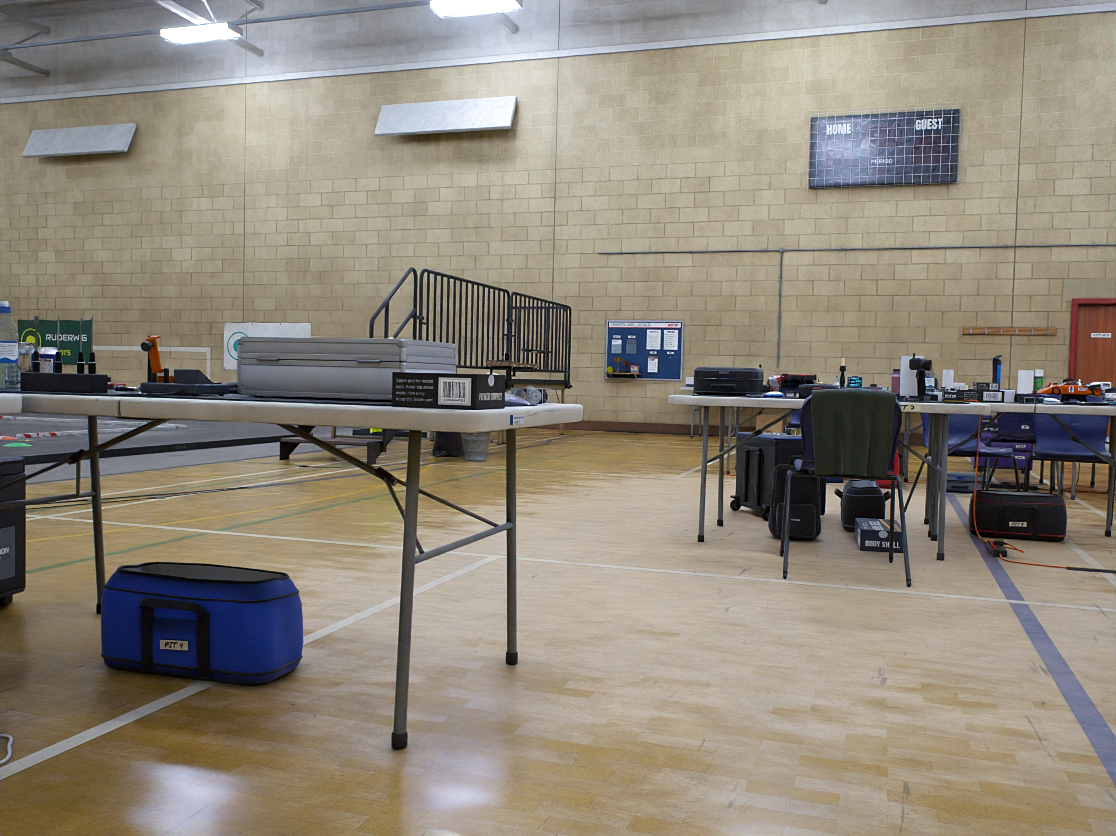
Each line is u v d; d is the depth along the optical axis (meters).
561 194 15.361
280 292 17.032
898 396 4.824
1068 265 13.154
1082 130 13.043
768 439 5.755
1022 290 13.337
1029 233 13.286
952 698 2.526
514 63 15.533
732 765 2.046
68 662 2.642
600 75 15.097
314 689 2.469
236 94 17.177
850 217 14.010
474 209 15.833
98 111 18.132
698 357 14.766
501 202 15.682
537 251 15.518
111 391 2.638
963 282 13.567
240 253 17.263
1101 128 12.972
